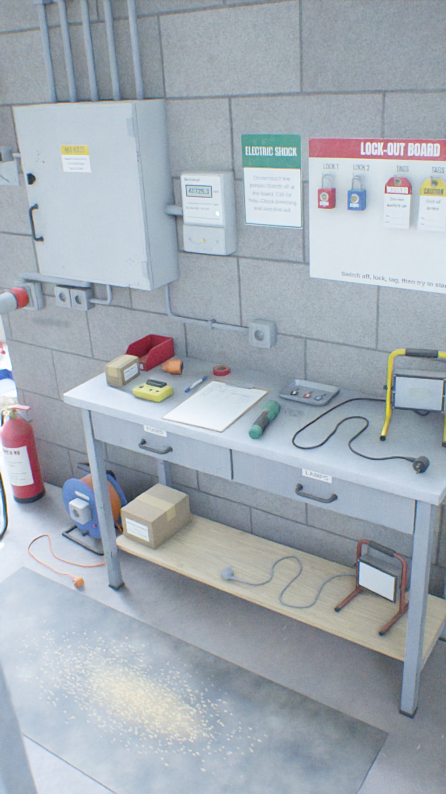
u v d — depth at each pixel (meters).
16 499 3.370
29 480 3.323
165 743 2.114
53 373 3.157
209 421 2.160
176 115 2.286
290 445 2.007
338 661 2.376
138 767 2.044
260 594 2.426
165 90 2.272
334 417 2.147
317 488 2.009
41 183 2.504
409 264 2.048
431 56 1.796
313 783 1.967
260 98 2.102
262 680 2.315
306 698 2.238
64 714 2.231
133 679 2.348
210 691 2.286
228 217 2.270
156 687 2.312
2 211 2.929
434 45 1.781
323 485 1.992
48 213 2.543
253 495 2.763
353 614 2.312
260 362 2.491
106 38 2.317
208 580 2.507
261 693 2.267
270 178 2.187
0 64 2.620
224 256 2.399
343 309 2.227
